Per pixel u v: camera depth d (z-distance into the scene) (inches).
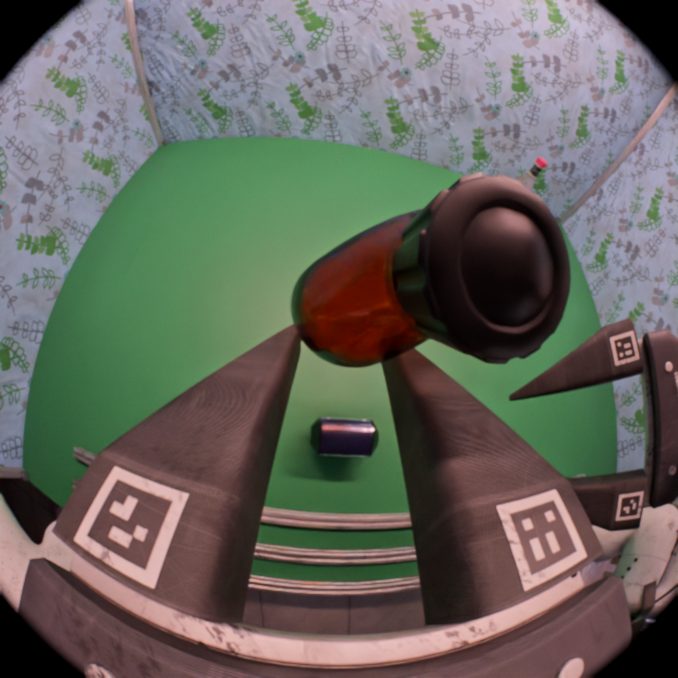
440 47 12.54
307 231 19.90
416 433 2.41
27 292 10.45
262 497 2.01
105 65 7.08
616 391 19.10
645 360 3.06
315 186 22.22
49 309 13.61
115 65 8.26
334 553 11.46
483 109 18.20
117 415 12.72
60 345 13.20
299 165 23.35
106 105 11.15
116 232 17.71
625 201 15.94
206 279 17.17
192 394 2.24
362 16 10.51
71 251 15.28
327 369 16.10
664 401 2.23
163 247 17.70
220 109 20.70
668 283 11.40
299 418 14.78
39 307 12.24
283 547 11.51
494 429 2.16
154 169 21.49
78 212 14.66
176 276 16.93
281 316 16.94
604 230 21.01
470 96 17.18
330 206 21.36
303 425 14.67
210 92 18.15
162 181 20.72
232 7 8.15
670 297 11.27
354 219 21.11
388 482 14.03
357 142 25.98
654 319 13.92
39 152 6.56
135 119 16.60
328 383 15.79
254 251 18.55
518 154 22.20
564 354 19.69
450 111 19.74
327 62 16.03
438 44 12.25
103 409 12.60
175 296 16.36
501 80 13.90
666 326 12.04
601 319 22.85
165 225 18.55
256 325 16.47
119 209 18.78
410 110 20.78
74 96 6.49
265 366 2.91
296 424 14.63
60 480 9.52
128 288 15.99
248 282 17.52
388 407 15.74
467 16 8.00
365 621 30.00
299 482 13.41
